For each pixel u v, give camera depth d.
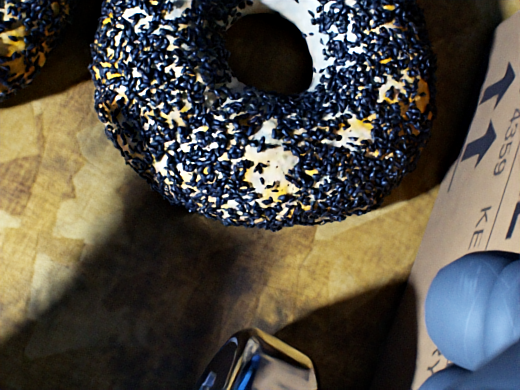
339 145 0.282
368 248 0.313
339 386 0.304
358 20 0.290
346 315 0.308
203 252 0.302
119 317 0.294
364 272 0.312
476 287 0.094
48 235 0.294
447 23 0.334
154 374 0.293
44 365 0.287
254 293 0.303
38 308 0.289
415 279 0.304
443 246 0.291
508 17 0.339
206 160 0.272
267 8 0.304
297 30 0.322
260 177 0.275
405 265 0.315
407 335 0.289
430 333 0.099
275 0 0.299
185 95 0.274
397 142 0.286
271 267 0.306
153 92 0.273
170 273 0.299
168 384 0.293
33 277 0.290
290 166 0.277
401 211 0.318
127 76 0.272
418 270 0.305
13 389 0.283
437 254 0.293
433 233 0.306
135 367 0.292
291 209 0.281
